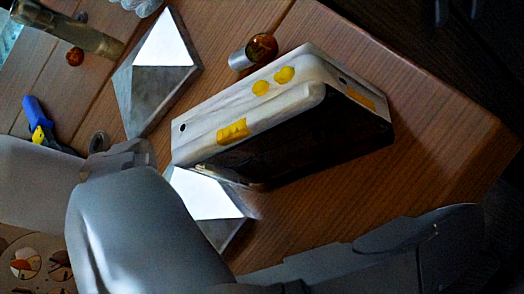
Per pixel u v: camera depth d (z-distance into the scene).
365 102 0.287
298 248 0.335
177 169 0.419
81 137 0.595
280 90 0.269
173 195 0.159
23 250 0.627
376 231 0.166
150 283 0.125
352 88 0.282
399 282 0.149
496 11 0.728
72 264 0.149
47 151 0.437
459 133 0.280
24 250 0.625
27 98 0.713
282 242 0.346
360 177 0.318
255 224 0.367
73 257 0.147
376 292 0.147
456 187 0.279
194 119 0.312
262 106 0.275
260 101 0.277
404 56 0.322
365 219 0.307
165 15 0.514
